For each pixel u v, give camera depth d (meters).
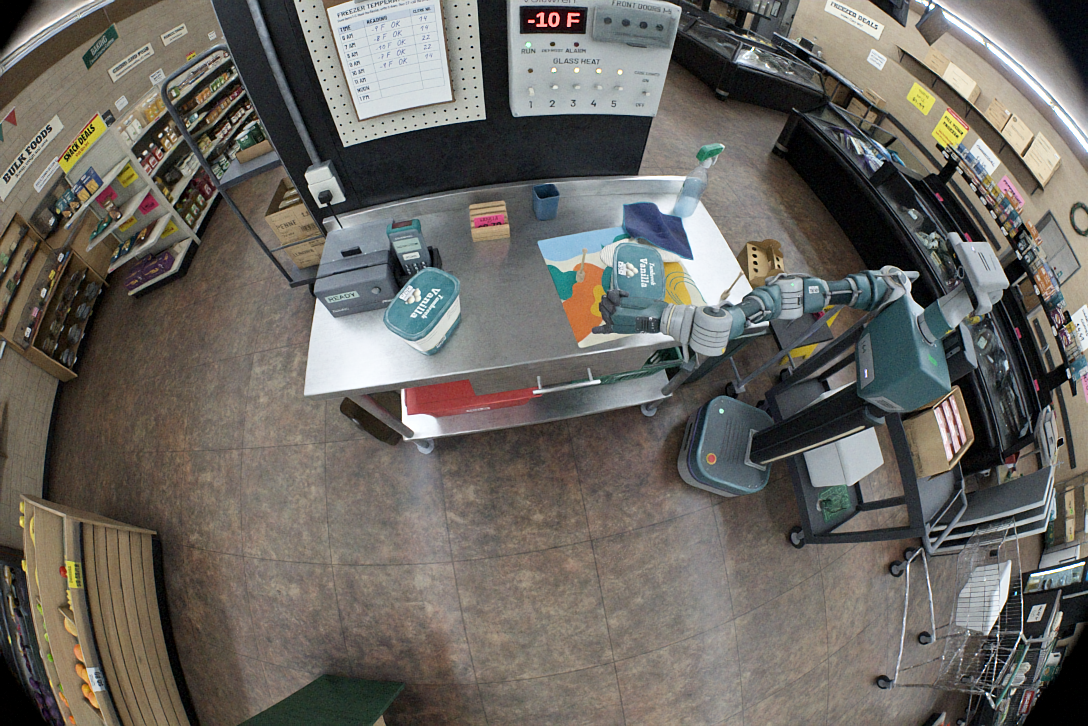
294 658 0.998
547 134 0.798
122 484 1.217
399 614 1.184
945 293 1.351
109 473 1.222
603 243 0.895
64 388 1.448
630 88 0.631
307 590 1.183
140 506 1.187
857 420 0.705
